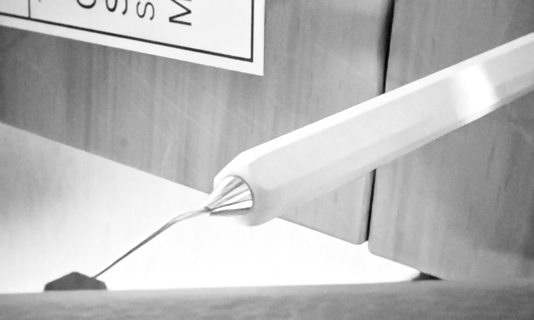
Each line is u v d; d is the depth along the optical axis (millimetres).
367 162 212
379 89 318
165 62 354
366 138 213
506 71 254
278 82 333
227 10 337
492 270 311
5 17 384
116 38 361
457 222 313
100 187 516
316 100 328
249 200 191
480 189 307
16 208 479
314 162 200
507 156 301
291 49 329
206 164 354
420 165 315
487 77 248
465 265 315
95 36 366
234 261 614
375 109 219
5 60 389
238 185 190
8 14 383
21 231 485
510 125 299
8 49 387
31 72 384
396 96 226
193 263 586
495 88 248
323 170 202
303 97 330
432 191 315
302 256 667
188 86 351
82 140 379
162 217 557
